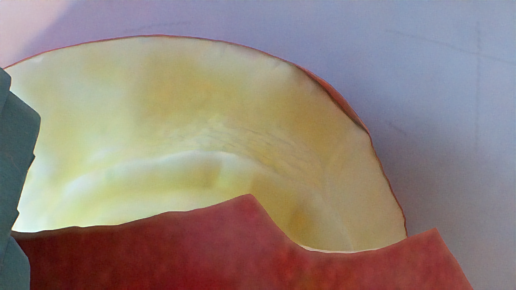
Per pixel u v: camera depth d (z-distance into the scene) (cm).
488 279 15.5
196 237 8.5
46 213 12.0
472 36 14.2
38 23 14.1
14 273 6.8
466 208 15.1
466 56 14.3
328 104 13.6
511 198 15.1
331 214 12.6
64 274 8.4
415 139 14.7
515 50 14.3
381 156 14.8
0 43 14.2
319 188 12.9
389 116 14.6
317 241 12.5
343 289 8.7
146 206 11.5
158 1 14.0
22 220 12.2
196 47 13.3
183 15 14.1
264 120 13.2
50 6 14.0
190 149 12.1
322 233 12.5
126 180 11.9
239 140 12.6
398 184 15.0
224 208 8.7
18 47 14.2
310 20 14.1
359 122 13.8
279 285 8.6
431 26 14.2
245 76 13.3
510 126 14.7
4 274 6.7
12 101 8.3
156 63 13.1
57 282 8.4
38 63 12.8
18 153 7.8
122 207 11.6
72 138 12.6
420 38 14.2
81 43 13.0
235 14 14.1
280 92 13.4
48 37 14.2
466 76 14.4
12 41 14.2
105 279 8.4
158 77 13.0
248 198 8.7
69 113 12.7
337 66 14.4
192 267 8.5
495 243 15.3
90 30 14.2
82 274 8.4
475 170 14.9
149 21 14.1
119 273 8.4
